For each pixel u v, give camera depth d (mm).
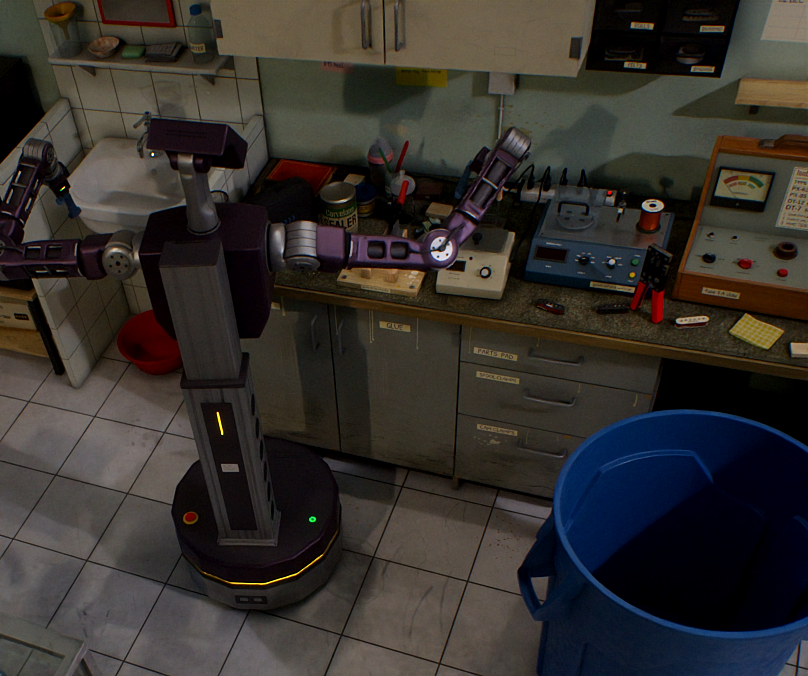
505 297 2591
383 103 2876
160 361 3689
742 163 2382
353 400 3069
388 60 2436
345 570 3101
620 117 2621
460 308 2593
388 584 3043
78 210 2786
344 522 3219
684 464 2377
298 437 3327
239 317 2368
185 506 3027
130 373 3838
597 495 2423
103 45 3075
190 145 2107
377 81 2830
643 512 2529
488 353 2692
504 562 3025
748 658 1998
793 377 2308
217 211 2312
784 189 2374
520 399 2774
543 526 2230
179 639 3040
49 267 2449
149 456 3545
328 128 3016
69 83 3285
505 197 2855
